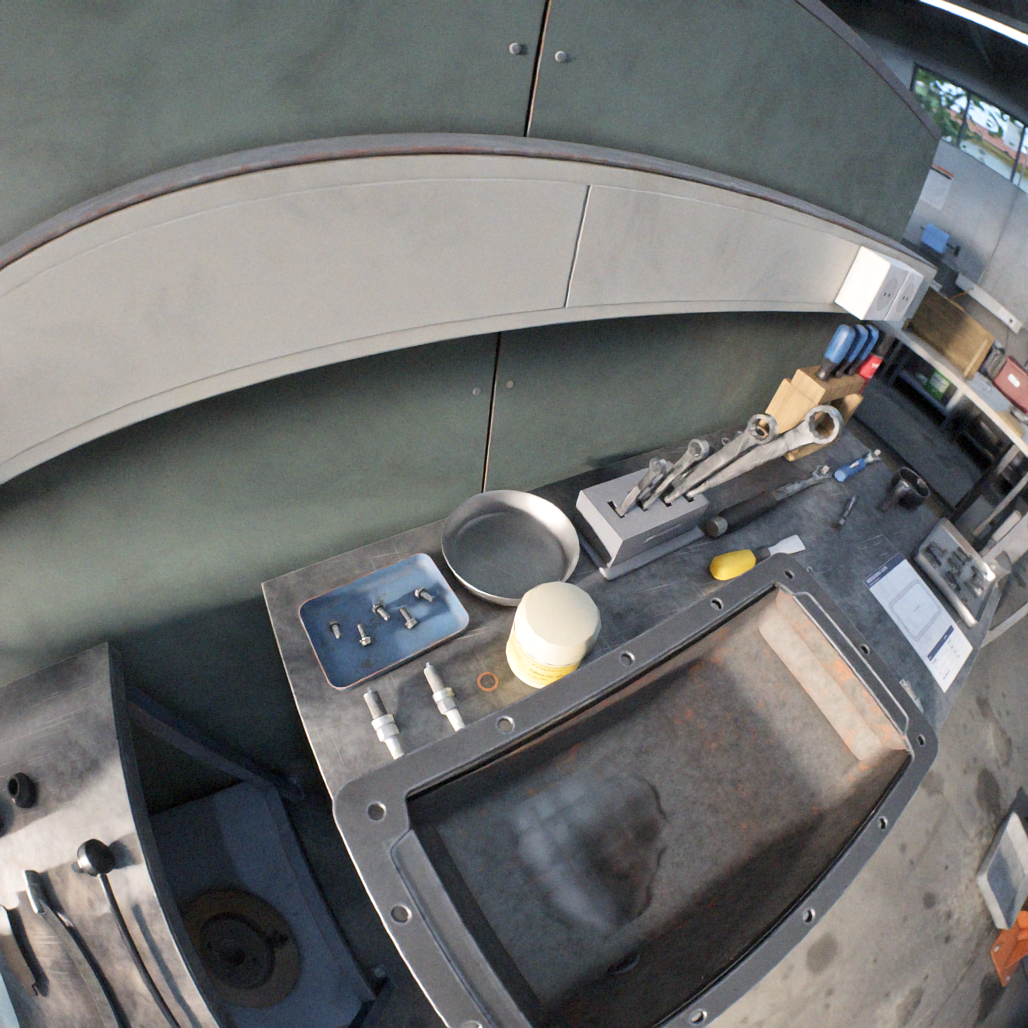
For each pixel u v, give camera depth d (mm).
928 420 2979
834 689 360
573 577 523
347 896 870
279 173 154
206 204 146
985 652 1558
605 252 279
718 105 297
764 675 386
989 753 1232
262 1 110
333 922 683
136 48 87
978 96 1221
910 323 1821
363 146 172
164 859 665
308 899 696
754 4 197
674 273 323
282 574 495
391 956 797
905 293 456
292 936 637
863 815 263
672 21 213
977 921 779
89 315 145
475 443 508
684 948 247
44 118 79
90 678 354
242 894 655
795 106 316
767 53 252
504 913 302
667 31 221
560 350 464
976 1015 455
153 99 127
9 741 279
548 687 303
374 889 210
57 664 351
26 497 248
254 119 178
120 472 297
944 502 1862
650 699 414
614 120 284
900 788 272
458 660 444
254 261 179
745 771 360
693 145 328
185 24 94
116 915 213
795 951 843
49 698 326
